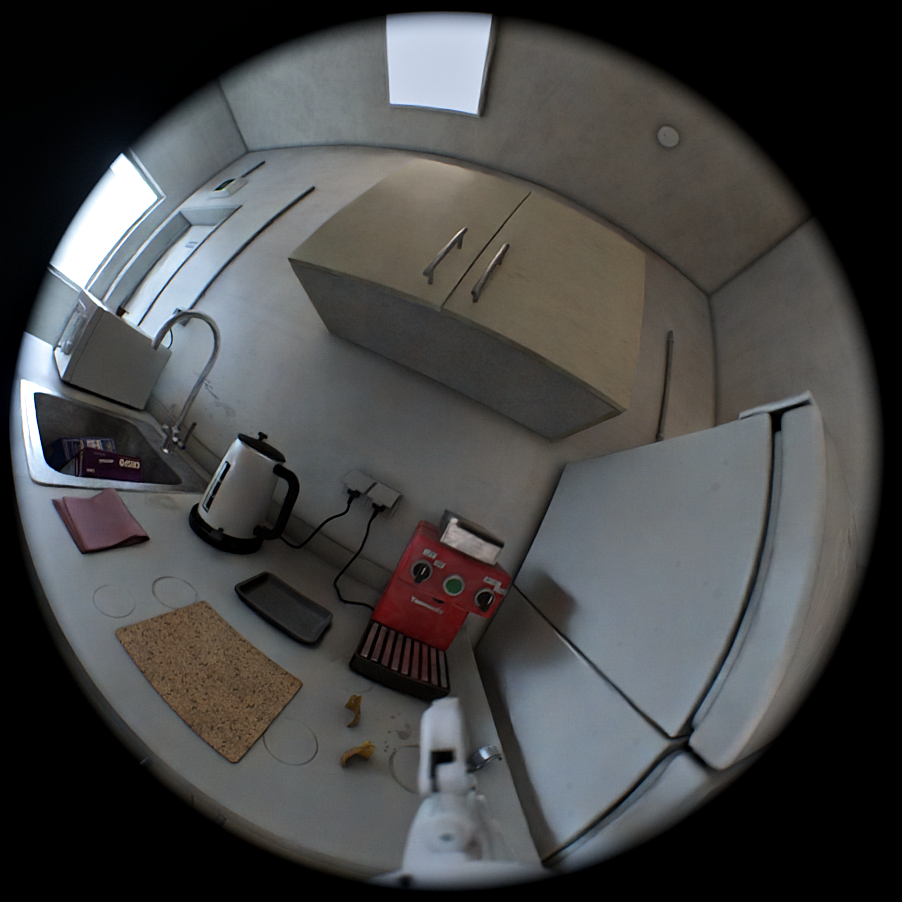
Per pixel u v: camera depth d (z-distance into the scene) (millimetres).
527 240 464
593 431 741
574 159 745
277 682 197
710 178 424
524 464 708
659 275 928
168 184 656
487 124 724
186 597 216
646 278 907
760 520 139
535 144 753
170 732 63
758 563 128
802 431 110
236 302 737
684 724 99
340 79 506
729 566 154
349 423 693
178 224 911
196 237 981
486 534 342
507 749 251
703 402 813
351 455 679
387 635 390
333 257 423
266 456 434
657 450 347
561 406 527
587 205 963
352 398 705
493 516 680
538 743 219
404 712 249
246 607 286
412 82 527
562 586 424
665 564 239
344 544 640
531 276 443
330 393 703
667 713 120
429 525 470
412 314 472
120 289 767
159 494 349
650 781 79
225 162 920
